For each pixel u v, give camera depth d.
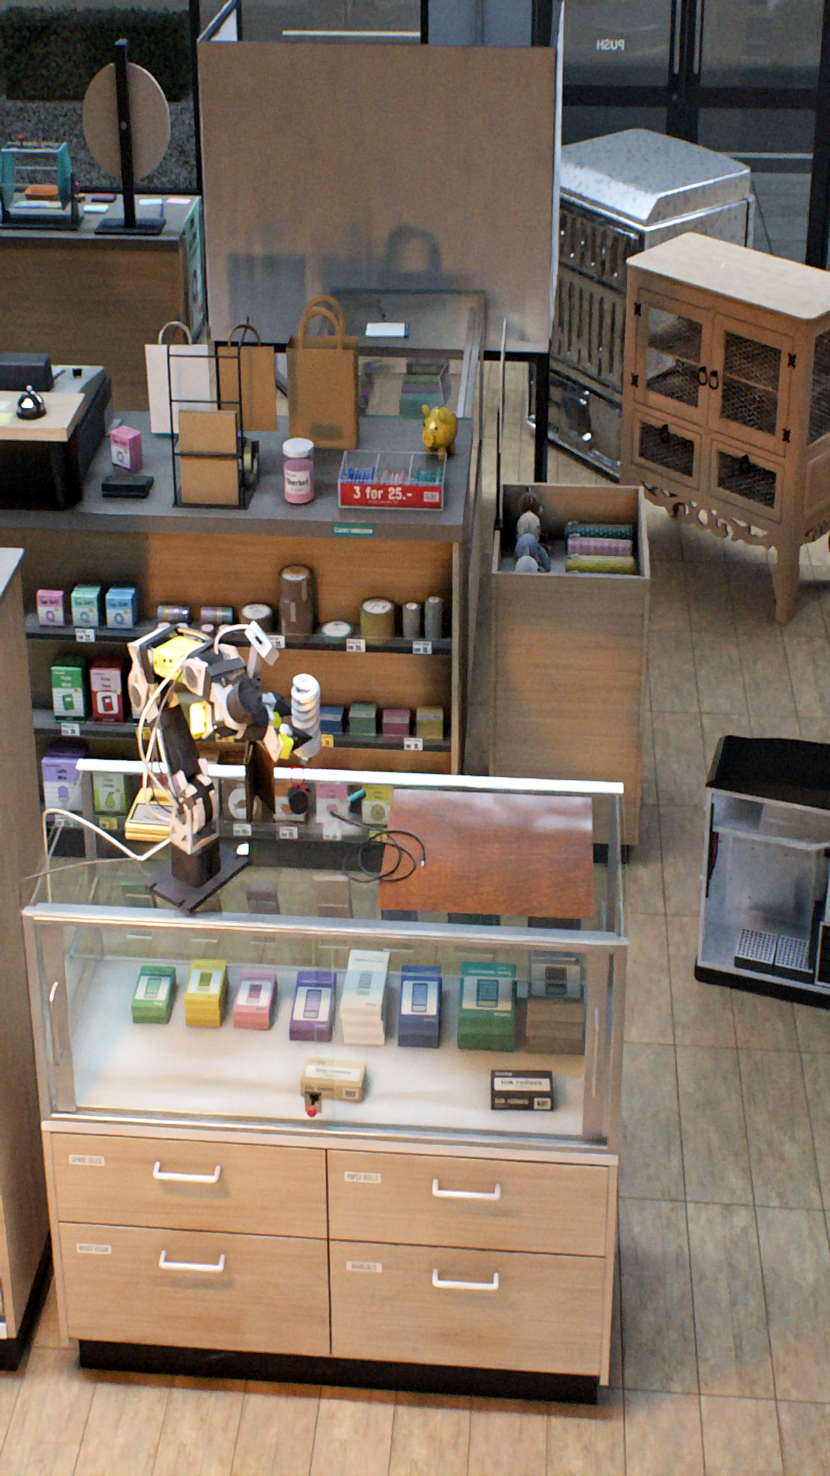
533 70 6.306
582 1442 3.870
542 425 6.768
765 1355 4.049
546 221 6.487
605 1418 3.918
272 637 5.221
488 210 6.491
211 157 6.543
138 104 7.034
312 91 6.423
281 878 5.490
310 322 6.716
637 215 7.232
